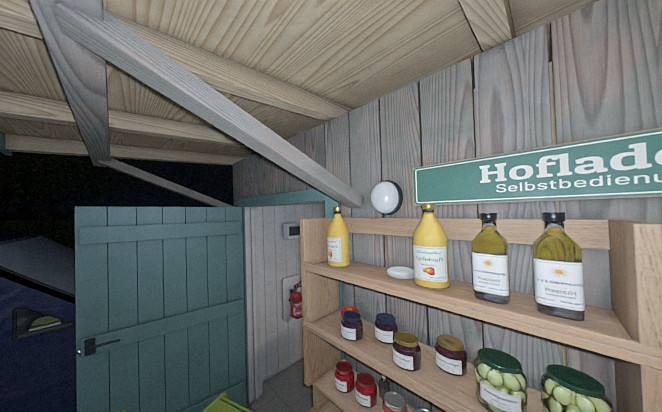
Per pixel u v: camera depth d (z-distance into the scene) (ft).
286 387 5.898
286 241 6.784
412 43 2.140
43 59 2.004
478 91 1.974
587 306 1.466
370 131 2.804
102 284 3.804
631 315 1.072
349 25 1.864
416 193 2.329
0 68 2.080
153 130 3.350
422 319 2.353
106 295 3.830
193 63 1.954
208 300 4.808
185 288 4.551
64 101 2.736
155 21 1.690
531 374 1.741
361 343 2.309
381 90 3.037
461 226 1.977
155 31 1.768
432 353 2.128
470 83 2.016
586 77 1.525
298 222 7.135
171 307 4.395
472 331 2.024
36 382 4.046
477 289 1.609
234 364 5.097
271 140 1.872
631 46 1.392
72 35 1.203
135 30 1.680
